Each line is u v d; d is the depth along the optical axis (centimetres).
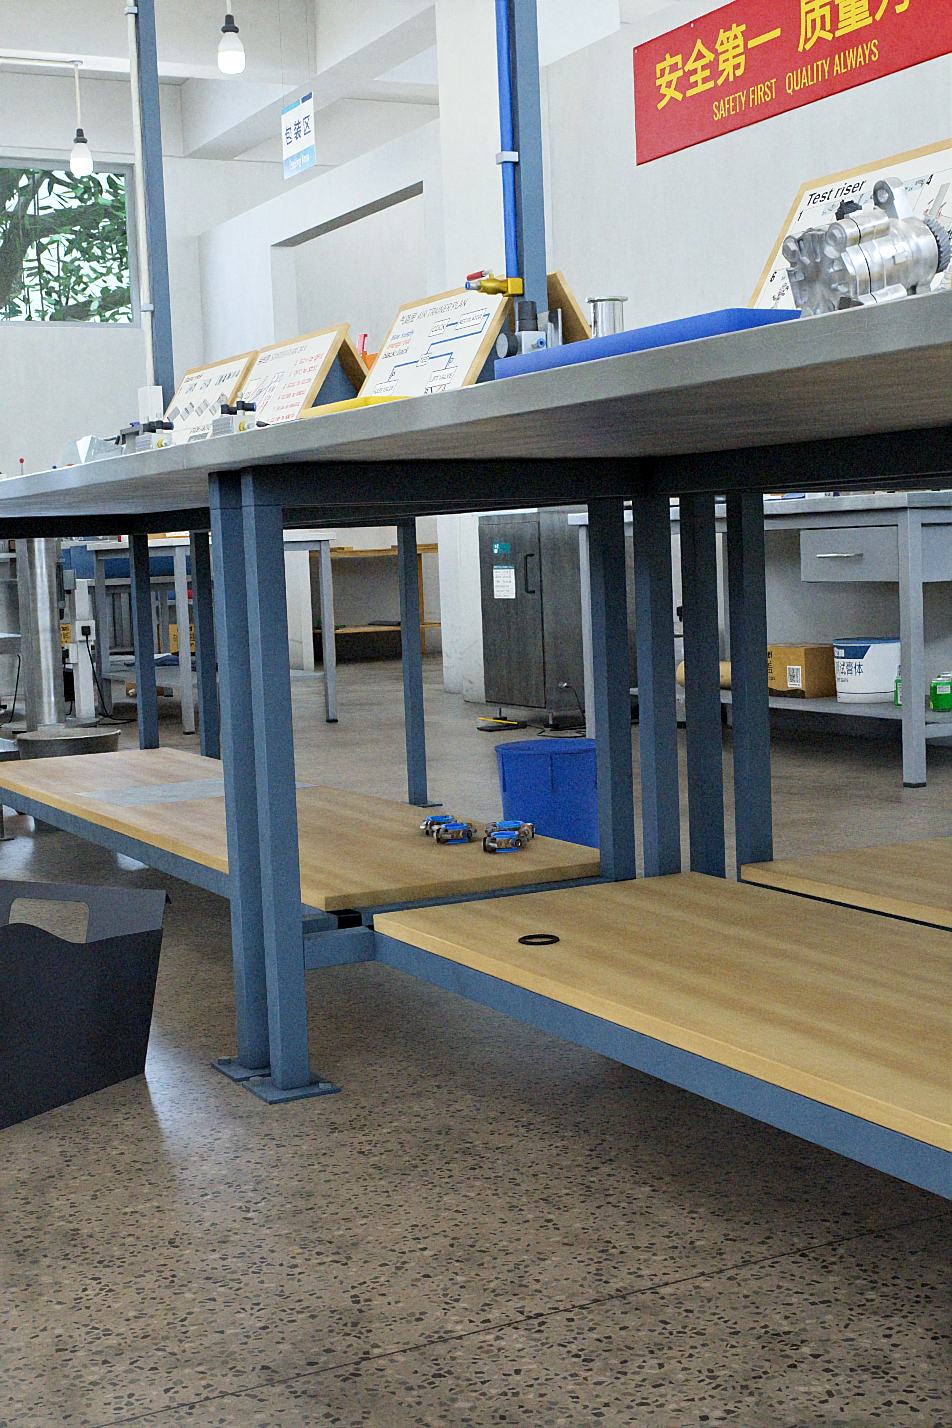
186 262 1195.1
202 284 1196.3
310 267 1233.1
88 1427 156.5
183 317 1196.2
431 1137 229.8
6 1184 218.7
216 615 258.6
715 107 700.9
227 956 338.4
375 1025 285.0
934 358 128.0
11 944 241.2
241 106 1094.0
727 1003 198.3
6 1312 181.3
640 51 741.7
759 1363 163.5
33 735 519.4
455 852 303.3
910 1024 186.9
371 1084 253.6
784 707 591.5
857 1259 186.0
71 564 921.2
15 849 475.4
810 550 556.9
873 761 585.3
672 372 146.1
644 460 269.8
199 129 1157.4
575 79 786.3
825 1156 217.0
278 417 380.5
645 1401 157.2
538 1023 215.6
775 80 668.3
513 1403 157.8
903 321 122.4
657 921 242.2
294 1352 169.6
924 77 601.9
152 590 884.2
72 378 1166.4
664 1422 153.3
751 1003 197.9
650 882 269.9
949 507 523.0
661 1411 155.3
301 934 250.0
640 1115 235.2
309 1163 221.9
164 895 268.2
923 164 221.7
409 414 187.3
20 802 421.4
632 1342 168.8
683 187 723.6
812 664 607.3
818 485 261.7
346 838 322.7
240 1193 212.4
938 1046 178.6
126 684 999.2
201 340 1202.5
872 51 622.1
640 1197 205.9
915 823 459.1
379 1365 166.2
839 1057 176.2
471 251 833.2
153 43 459.8
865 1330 169.4
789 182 666.3
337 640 1257.1
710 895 258.3
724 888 263.0
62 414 1164.9
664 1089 245.9
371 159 964.8
